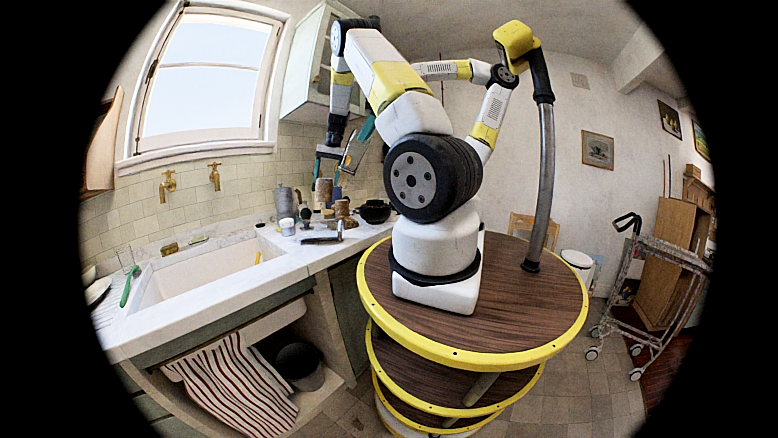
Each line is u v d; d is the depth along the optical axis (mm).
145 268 182
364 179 1447
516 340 172
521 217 1501
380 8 781
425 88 217
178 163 350
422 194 221
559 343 143
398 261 285
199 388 126
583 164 1051
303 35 537
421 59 1614
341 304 609
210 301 213
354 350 704
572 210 1216
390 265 295
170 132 287
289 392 464
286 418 335
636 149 573
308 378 543
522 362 140
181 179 380
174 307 147
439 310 252
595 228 1081
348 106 522
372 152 1472
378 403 523
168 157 293
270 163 775
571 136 1055
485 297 272
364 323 763
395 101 211
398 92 206
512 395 217
